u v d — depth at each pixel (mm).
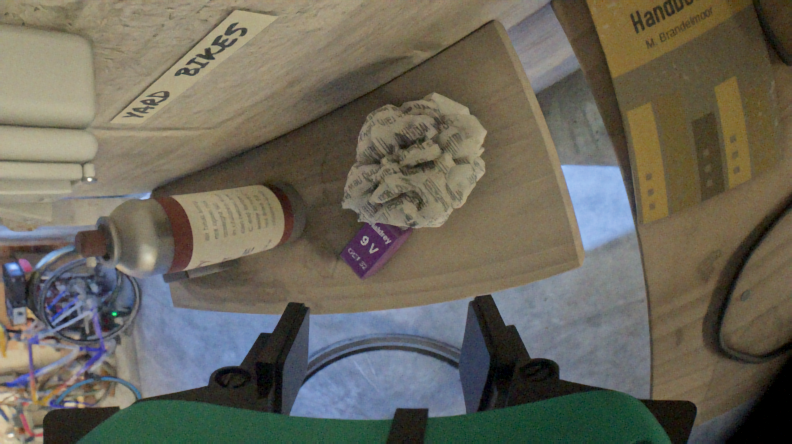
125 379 2192
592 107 684
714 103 96
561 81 767
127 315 2205
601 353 420
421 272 195
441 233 193
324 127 283
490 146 184
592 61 170
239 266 322
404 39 188
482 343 67
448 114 185
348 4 142
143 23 125
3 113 93
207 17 130
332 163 270
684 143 107
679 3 123
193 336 1700
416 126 169
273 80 195
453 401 679
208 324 1632
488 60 195
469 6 173
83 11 113
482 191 180
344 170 261
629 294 440
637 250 473
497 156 179
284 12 137
